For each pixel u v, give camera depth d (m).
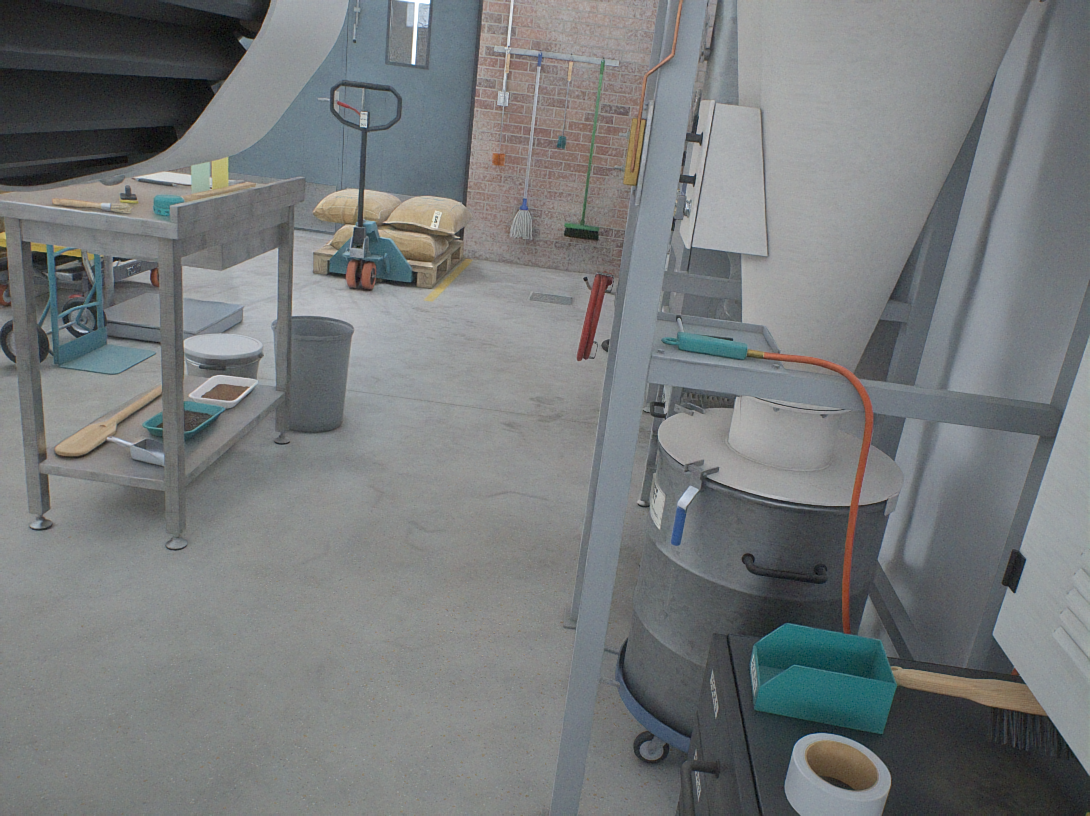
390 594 2.381
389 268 5.813
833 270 1.523
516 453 3.406
